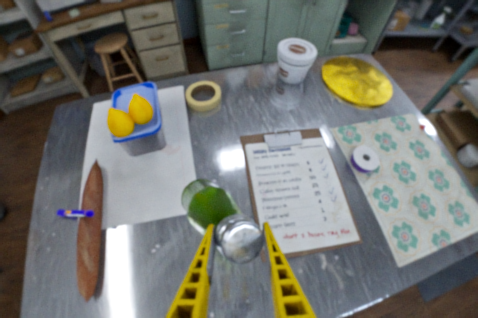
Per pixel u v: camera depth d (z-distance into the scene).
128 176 0.531
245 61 1.935
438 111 1.670
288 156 0.554
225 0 1.432
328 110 0.638
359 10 2.099
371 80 0.694
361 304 0.388
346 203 0.491
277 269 0.137
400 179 0.522
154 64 1.831
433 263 0.418
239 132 0.597
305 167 0.538
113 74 2.050
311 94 0.671
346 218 0.473
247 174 0.531
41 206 0.490
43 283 0.401
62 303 0.384
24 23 1.586
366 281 0.410
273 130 0.600
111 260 0.434
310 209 0.485
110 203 0.496
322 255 0.439
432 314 1.059
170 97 0.665
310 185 0.514
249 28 1.664
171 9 1.472
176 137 0.589
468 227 0.452
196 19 2.105
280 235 0.458
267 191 0.508
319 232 0.459
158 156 0.559
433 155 0.559
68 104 0.666
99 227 0.450
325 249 0.443
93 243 0.424
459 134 1.450
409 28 2.122
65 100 1.952
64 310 0.378
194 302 0.116
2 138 1.739
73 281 0.408
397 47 2.412
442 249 0.432
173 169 0.541
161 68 1.884
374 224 0.469
